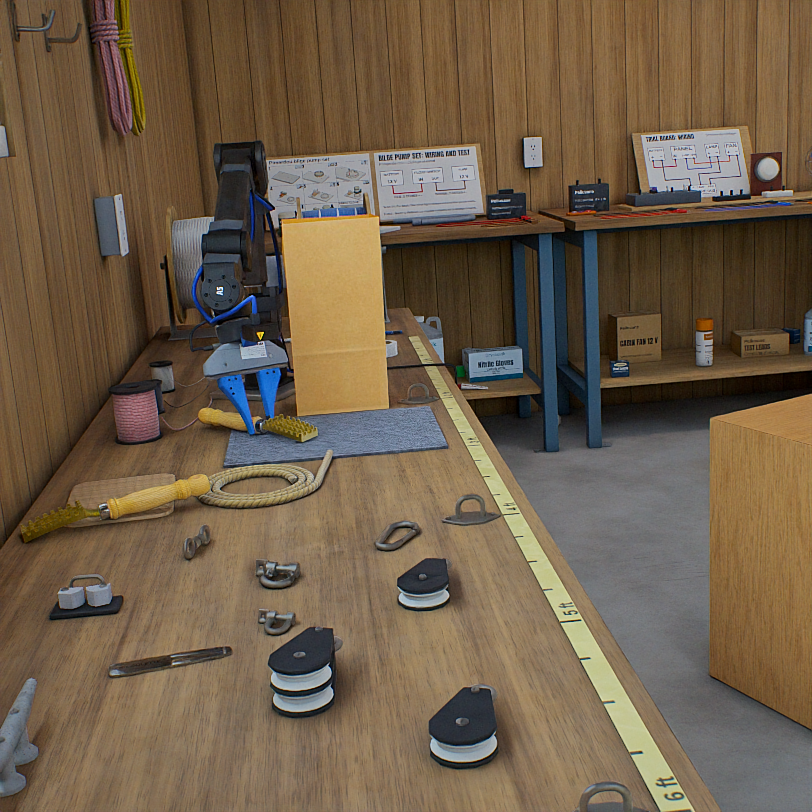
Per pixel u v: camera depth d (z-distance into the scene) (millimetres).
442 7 4524
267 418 1762
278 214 4241
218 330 1743
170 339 2665
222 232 1745
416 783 807
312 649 933
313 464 1598
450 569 1190
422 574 1112
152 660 1019
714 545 2471
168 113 3637
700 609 2906
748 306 4952
